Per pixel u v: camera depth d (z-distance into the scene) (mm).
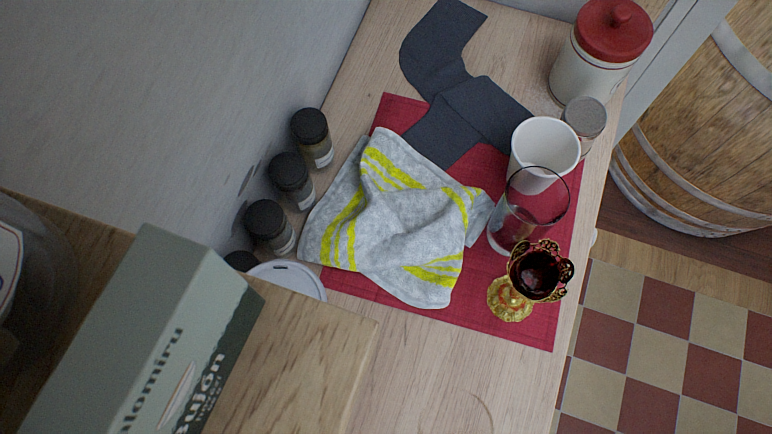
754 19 958
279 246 595
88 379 129
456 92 711
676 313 1481
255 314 199
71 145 300
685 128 1187
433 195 638
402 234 607
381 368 592
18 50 248
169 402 151
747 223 1371
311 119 599
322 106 718
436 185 670
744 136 1077
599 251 1543
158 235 143
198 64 398
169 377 145
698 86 1107
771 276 1524
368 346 201
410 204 642
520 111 714
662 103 1225
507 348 602
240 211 567
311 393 195
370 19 773
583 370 1422
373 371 591
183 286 138
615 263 1532
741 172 1150
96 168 326
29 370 196
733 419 1380
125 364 131
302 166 578
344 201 659
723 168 1175
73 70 284
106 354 131
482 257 640
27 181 278
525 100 725
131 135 349
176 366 147
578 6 746
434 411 576
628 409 1386
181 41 369
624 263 1530
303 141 599
